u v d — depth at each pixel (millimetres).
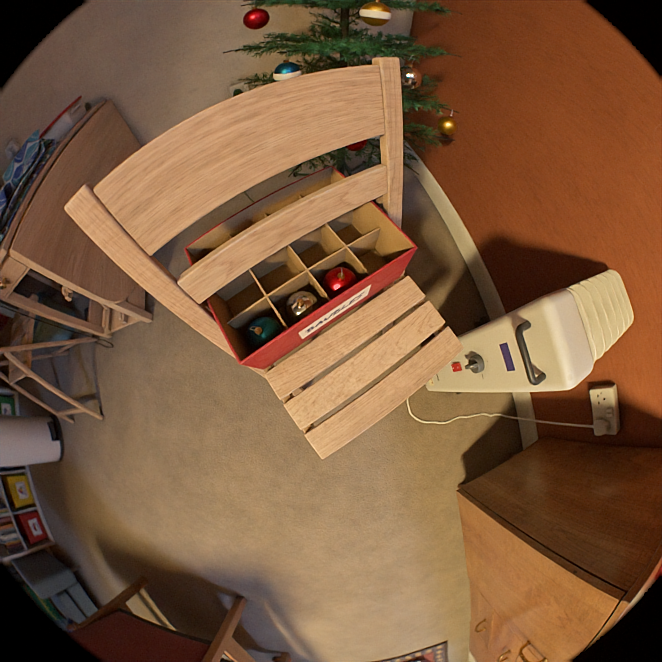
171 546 596
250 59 544
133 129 606
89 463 665
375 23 184
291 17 381
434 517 673
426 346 396
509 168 527
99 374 795
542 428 631
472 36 286
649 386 204
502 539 316
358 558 629
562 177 356
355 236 446
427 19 352
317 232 410
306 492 710
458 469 724
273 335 343
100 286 521
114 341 840
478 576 392
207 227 987
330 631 480
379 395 375
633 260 230
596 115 153
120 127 513
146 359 823
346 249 366
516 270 671
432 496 699
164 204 171
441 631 434
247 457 739
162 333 853
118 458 696
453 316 877
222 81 605
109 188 122
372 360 390
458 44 358
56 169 256
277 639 440
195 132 140
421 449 750
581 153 261
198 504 675
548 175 399
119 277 625
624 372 292
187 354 832
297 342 368
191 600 491
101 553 483
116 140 514
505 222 648
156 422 756
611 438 312
